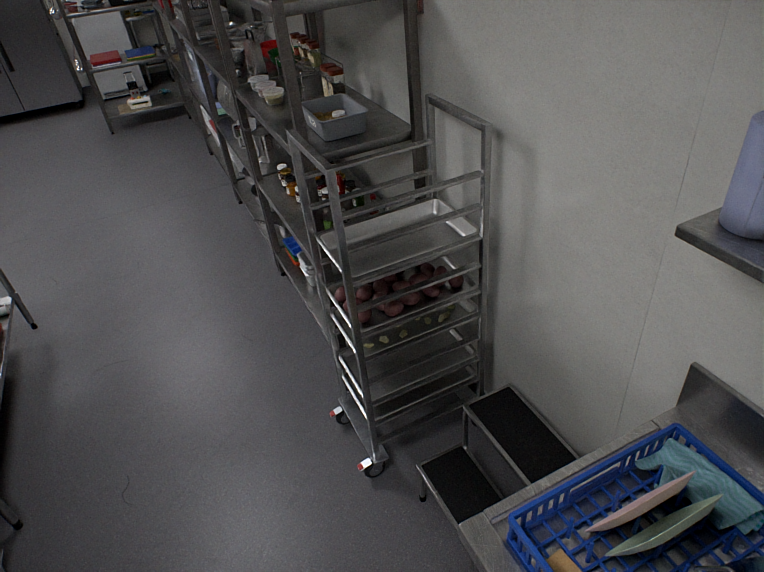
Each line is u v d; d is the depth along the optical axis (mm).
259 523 2241
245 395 2818
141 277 3792
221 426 2667
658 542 995
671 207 1256
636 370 1556
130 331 3322
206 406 2780
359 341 1872
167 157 5526
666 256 1319
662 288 1365
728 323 1223
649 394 1540
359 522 2207
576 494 1240
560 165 1558
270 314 3338
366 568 2057
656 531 1157
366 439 2360
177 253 4008
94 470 2523
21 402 2917
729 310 1209
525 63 1548
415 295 1982
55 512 2364
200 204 4616
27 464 2584
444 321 2141
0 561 2059
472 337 2178
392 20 2184
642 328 1475
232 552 2152
